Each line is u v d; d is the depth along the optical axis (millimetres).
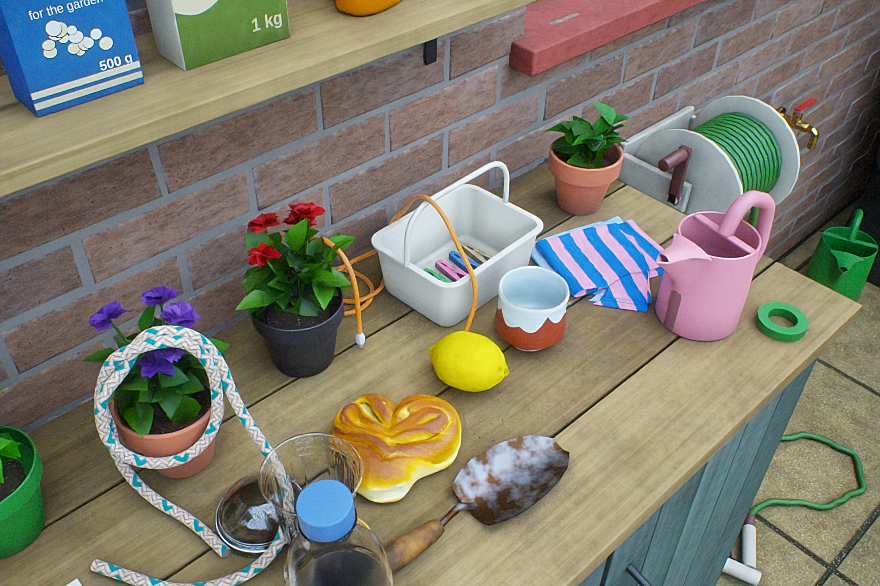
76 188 880
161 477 939
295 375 1055
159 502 897
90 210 904
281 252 1011
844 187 2864
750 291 1206
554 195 1388
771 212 1096
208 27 771
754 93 1961
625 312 1166
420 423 943
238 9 783
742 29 1756
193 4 749
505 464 952
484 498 920
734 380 1069
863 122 2641
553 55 1263
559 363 1088
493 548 877
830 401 2263
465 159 1321
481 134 1313
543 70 1264
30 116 708
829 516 1981
